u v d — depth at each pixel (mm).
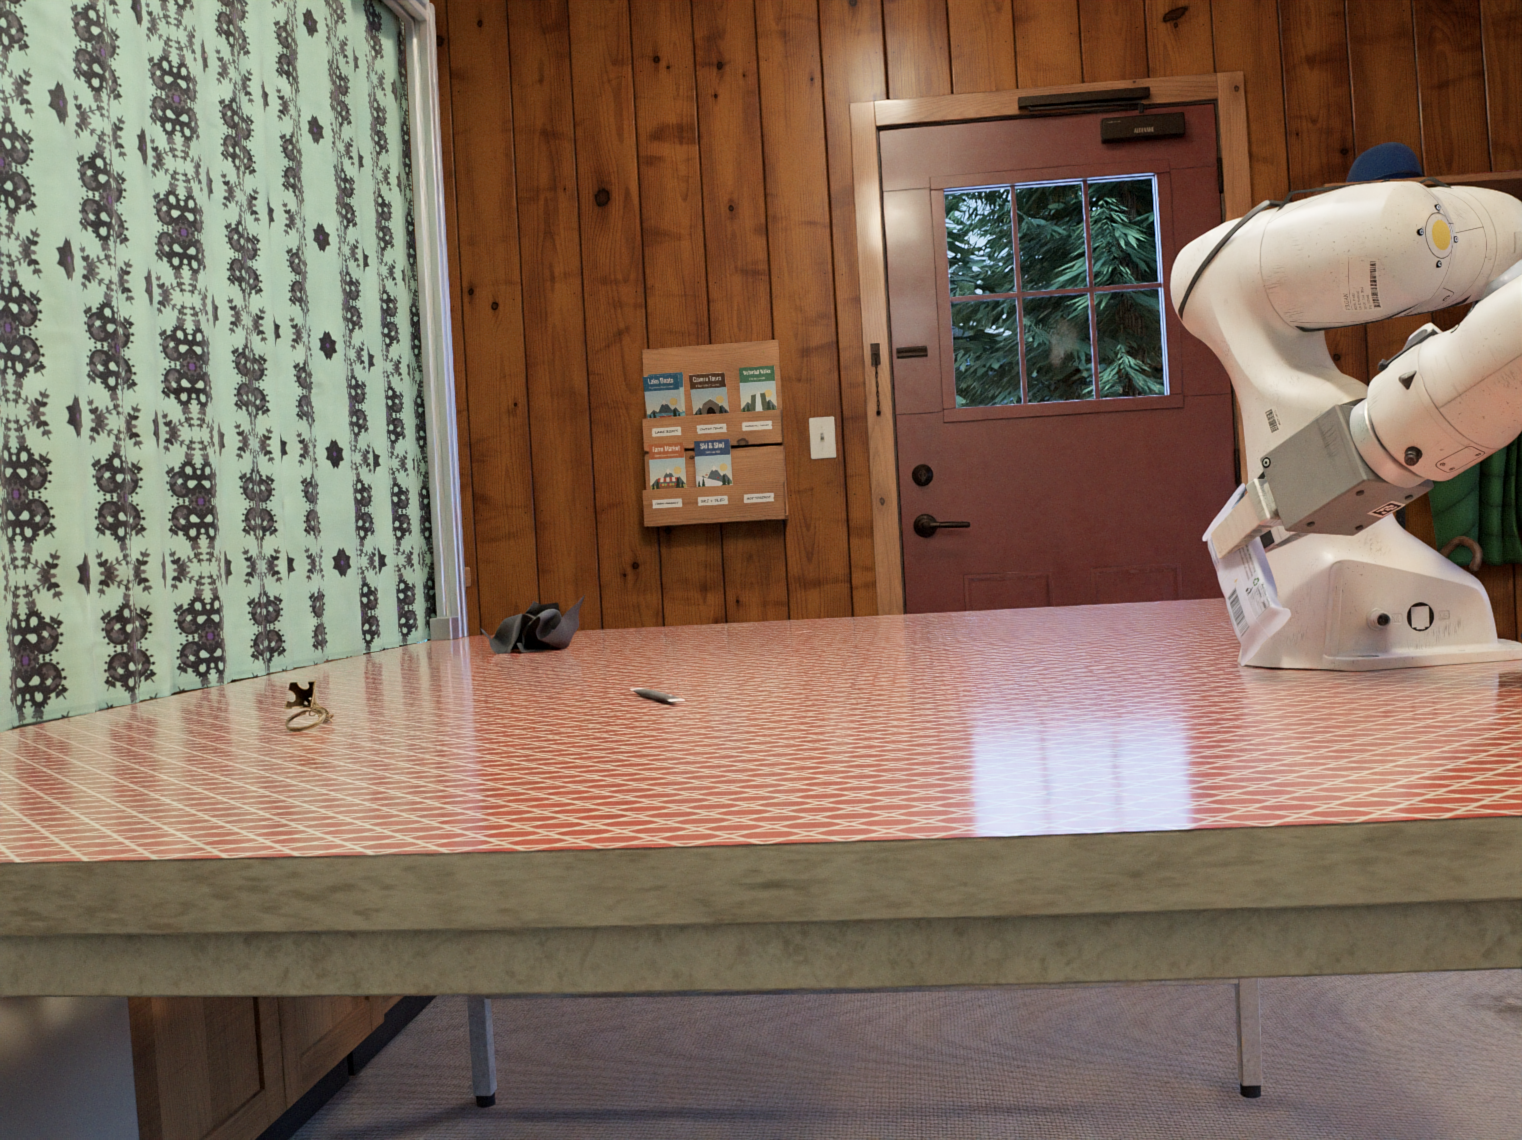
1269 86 3660
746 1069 2375
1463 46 3603
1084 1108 2129
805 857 570
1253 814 571
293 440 1792
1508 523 3525
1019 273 3754
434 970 600
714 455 3767
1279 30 3658
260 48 1747
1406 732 755
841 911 569
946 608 3782
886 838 568
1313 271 1079
